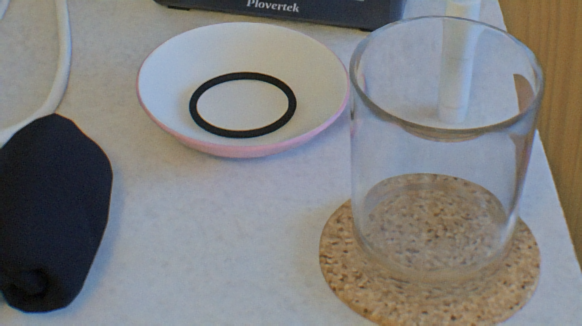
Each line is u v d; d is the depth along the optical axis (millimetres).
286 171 789
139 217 760
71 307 713
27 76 843
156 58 824
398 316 707
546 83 1138
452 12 788
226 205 769
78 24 881
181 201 770
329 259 734
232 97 822
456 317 708
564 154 1174
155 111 793
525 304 720
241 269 735
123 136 807
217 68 838
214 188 778
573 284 733
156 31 878
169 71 826
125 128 812
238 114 811
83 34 874
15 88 835
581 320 715
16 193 702
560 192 1192
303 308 716
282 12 878
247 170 789
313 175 787
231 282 728
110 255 739
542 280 735
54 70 848
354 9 869
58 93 823
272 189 778
